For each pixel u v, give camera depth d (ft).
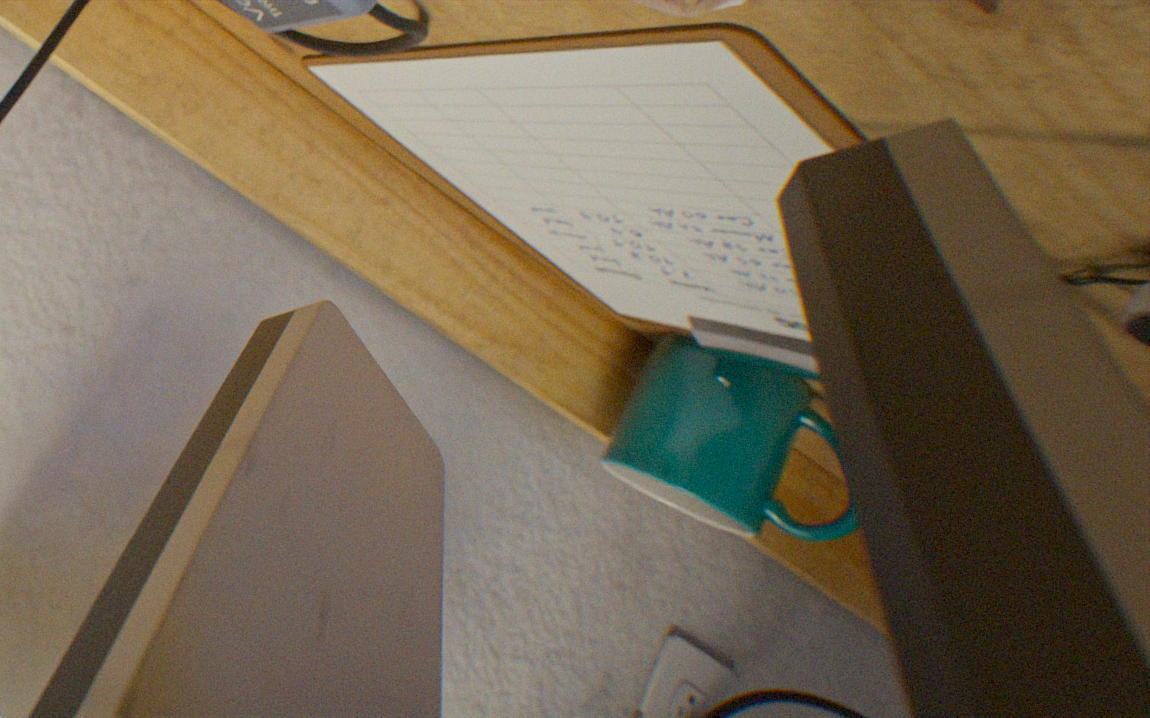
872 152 0.201
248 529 0.215
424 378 2.089
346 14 1.174
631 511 2.317
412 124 1.716
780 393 1.927
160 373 1.850
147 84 1.737
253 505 0.220
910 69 1.019
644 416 2.003
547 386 2.122
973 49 0.957
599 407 2.178
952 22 0.938
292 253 1.953
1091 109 0.959
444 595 2.125
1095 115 0.964
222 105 1.798
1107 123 0.966
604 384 2.181
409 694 0.235
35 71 1.318
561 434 2.234
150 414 1.845
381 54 1.510
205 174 1.870
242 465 0.223
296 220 1.871
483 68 1.400
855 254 0.174
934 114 1.064
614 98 1.302
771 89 1.131
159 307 1.843
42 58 1.321
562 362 2.135
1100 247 1.140
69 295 1.771
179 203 1.850
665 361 2.035
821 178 0.202
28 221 1.734
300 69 1.789
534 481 2.209
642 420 2.002
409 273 1.978
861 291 0.165
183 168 1.851
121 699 0.172
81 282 1.779
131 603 0.197
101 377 1.802
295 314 0.286
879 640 2.628
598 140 1.429
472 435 2.142
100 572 1.817
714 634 2.420
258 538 0.217
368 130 1.897
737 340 1.828
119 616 0.195
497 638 2.181
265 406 0.241
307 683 0.210
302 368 0.259
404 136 1.787
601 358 2.175
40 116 1.734
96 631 0.195
